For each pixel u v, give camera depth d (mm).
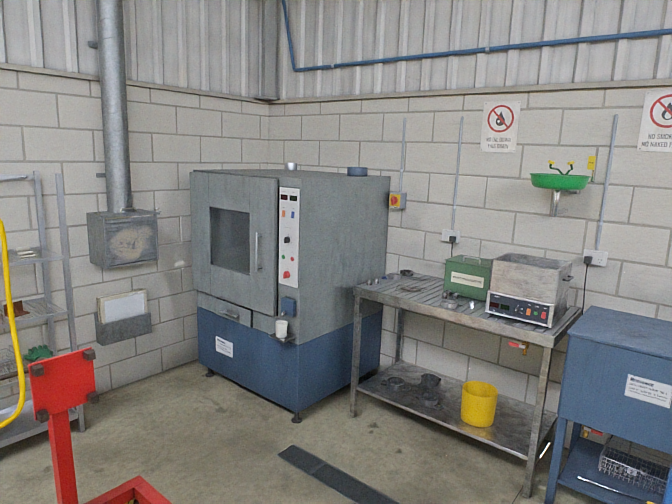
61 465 1839
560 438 2253
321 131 3679
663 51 2233
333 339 3092
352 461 2633
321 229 2817
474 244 3011
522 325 2319
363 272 3241
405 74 3153
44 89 2673
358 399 3310
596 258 2539
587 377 2127
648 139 2336
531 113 2679
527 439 2523
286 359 2908
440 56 2980
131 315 3245
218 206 3070
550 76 2590
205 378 3527
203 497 2310
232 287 3097
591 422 2142
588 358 2113
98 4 2725
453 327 3190
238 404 3183
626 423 2048
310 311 2860
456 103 2954
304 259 2741
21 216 2688
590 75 2466
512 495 2402
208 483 2410
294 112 3830
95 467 2489
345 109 3504
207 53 3444
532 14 2602
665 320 2343
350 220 3029
